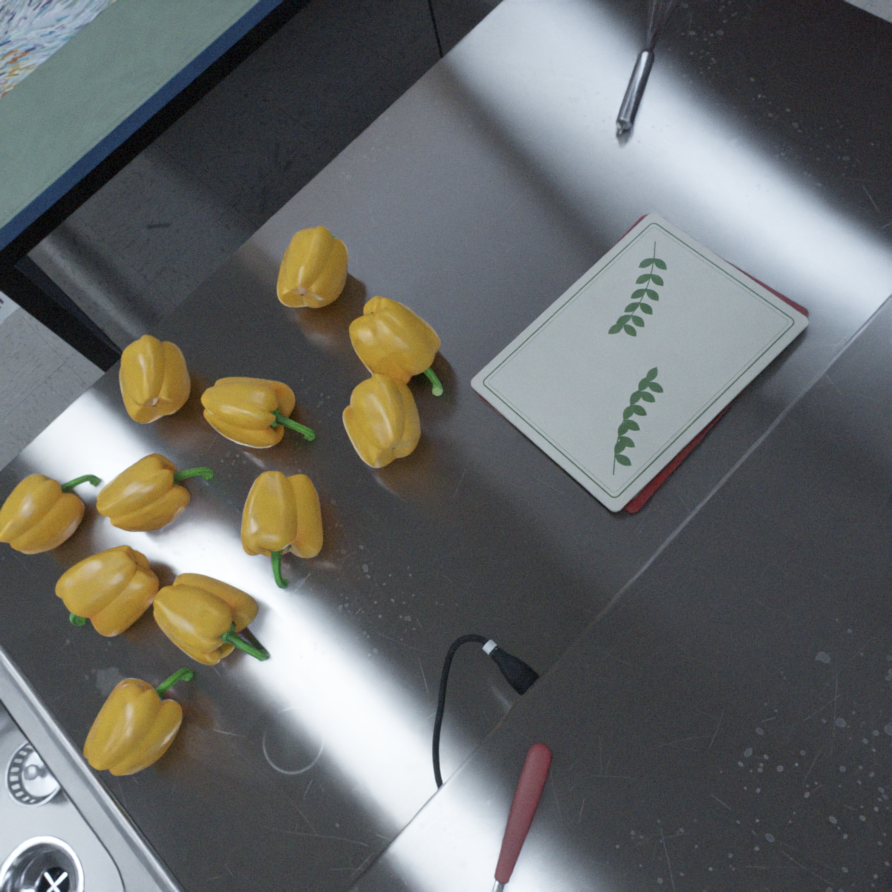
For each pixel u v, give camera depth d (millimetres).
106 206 2305
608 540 815
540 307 917
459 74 1051
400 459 884
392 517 864
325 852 763
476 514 848
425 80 1058
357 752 789
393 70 2286
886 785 574
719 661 621
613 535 816
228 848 780
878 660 602
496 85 1034
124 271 2214
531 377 879
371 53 2322
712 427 835
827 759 586
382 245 983
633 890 580
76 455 959
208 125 2340
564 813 605
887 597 615
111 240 2259
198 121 2352
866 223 881
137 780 817
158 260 2206
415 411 850
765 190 916
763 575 636
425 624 819
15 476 964
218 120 2339
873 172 900
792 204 904
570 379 870
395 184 1010
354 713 802
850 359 682
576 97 1006
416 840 616
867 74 944
